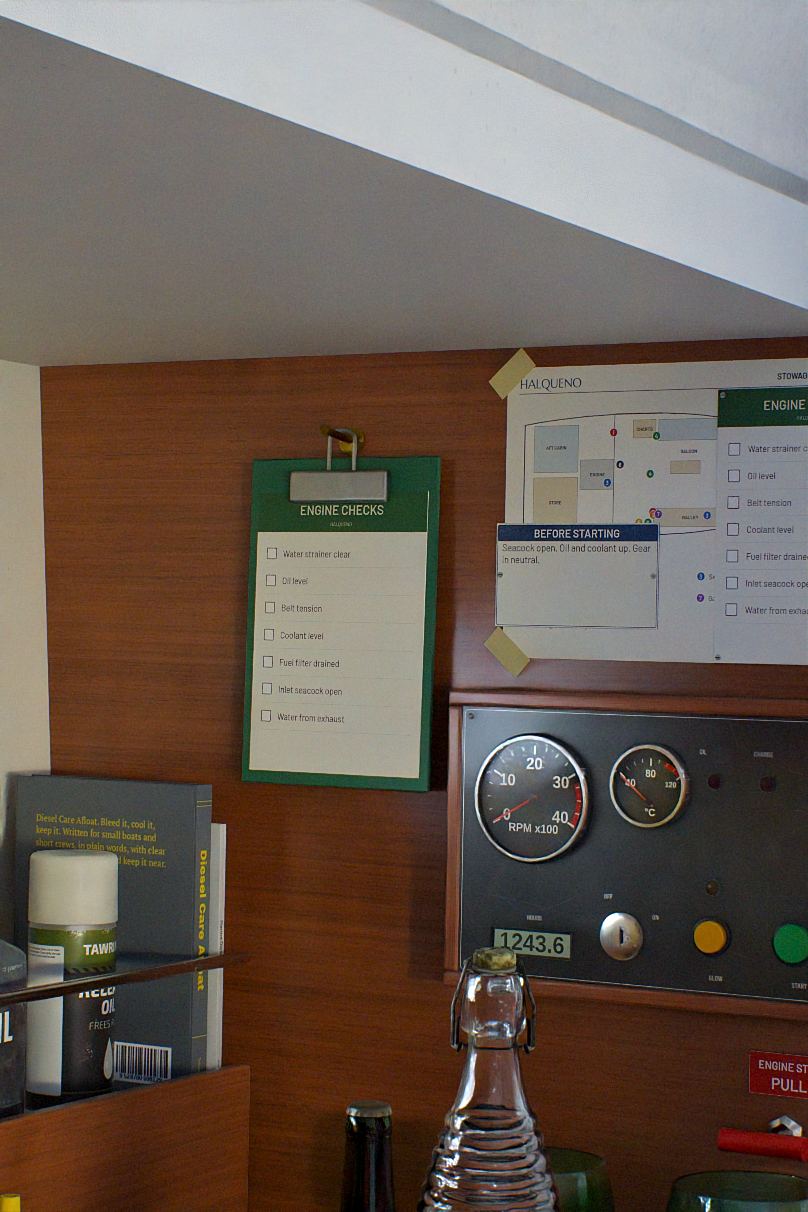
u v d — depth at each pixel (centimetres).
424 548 197.1
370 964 200.7
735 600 186.1
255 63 114.1
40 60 106.3
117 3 105.4
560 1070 192.5
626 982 185.8
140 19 106.8
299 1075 203.6
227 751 207.4
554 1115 192.7
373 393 201.3
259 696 203.8
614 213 145.5
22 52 105.0
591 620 191.6
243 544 207.0
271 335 192.3
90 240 151.3
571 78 140.7
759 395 185.4
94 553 214.1
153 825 201.9
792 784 179.9
